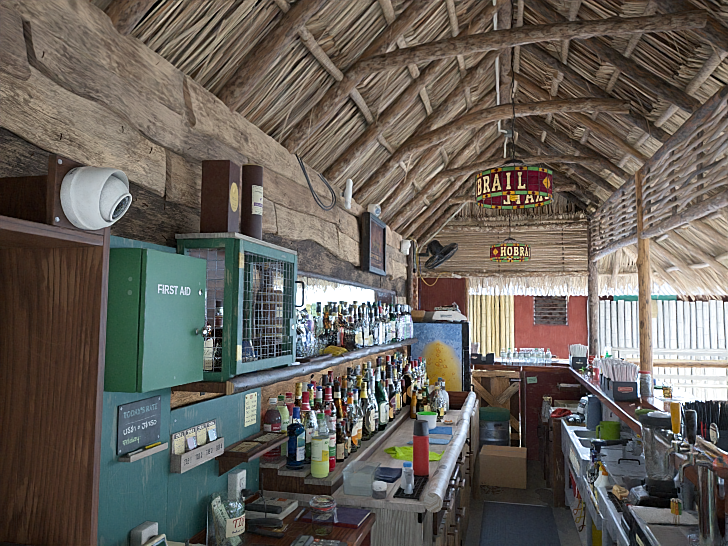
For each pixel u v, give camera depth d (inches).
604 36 131.51
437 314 224.68
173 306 63.99
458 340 221.90
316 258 136.64
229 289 73.45
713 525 71.34
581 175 241.48
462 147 217.50
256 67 91.12
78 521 43.40
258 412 97.76
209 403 81.72
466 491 168.30
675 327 381.15
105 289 44.87
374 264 180.17
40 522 44.19
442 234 283.27
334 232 149.51
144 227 71.78
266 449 87.90
